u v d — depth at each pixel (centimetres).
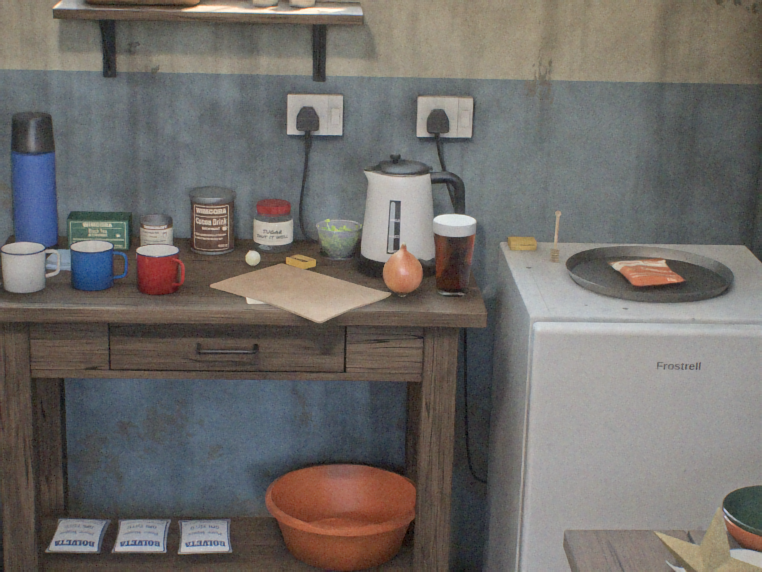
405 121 344.9
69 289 310.4
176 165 345.6
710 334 295.5
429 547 322.5
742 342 296.2
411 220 320.7
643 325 297.1
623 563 227.8
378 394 363.7
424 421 314.2
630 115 346.8
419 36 339.6
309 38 338.6
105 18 315.4
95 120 341.7
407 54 340.6
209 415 363.5
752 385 298.8
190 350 307.9
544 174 349.9
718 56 343.8
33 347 306.7
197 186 347.2
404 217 320.3
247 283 315.5
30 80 338.5
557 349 294.9
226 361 309.0
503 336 339.2
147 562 334.4
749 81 345.8
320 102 339.4
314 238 352.0
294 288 313.3
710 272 329.1
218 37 337.6
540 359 295.3
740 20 341.7
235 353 304.3
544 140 347.6
